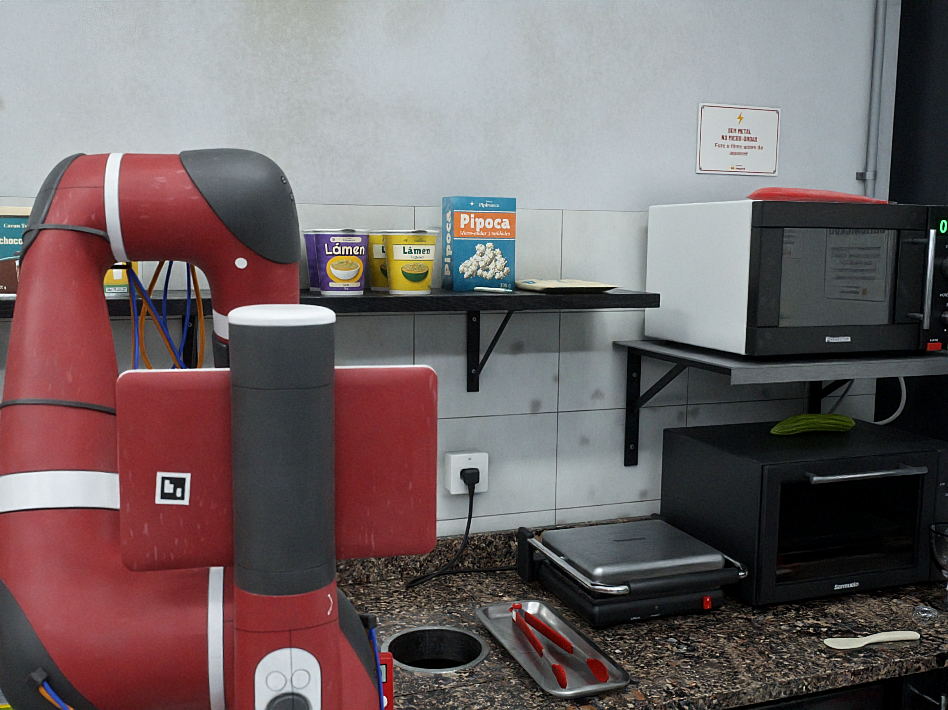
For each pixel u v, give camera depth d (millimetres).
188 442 741
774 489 1586
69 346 820
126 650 753
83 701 752
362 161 1680
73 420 804
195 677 765
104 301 877
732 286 1596
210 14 1564
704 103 1898
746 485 1625
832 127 2015
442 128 1723
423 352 1762
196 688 769
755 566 1611
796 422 1811
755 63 1932
